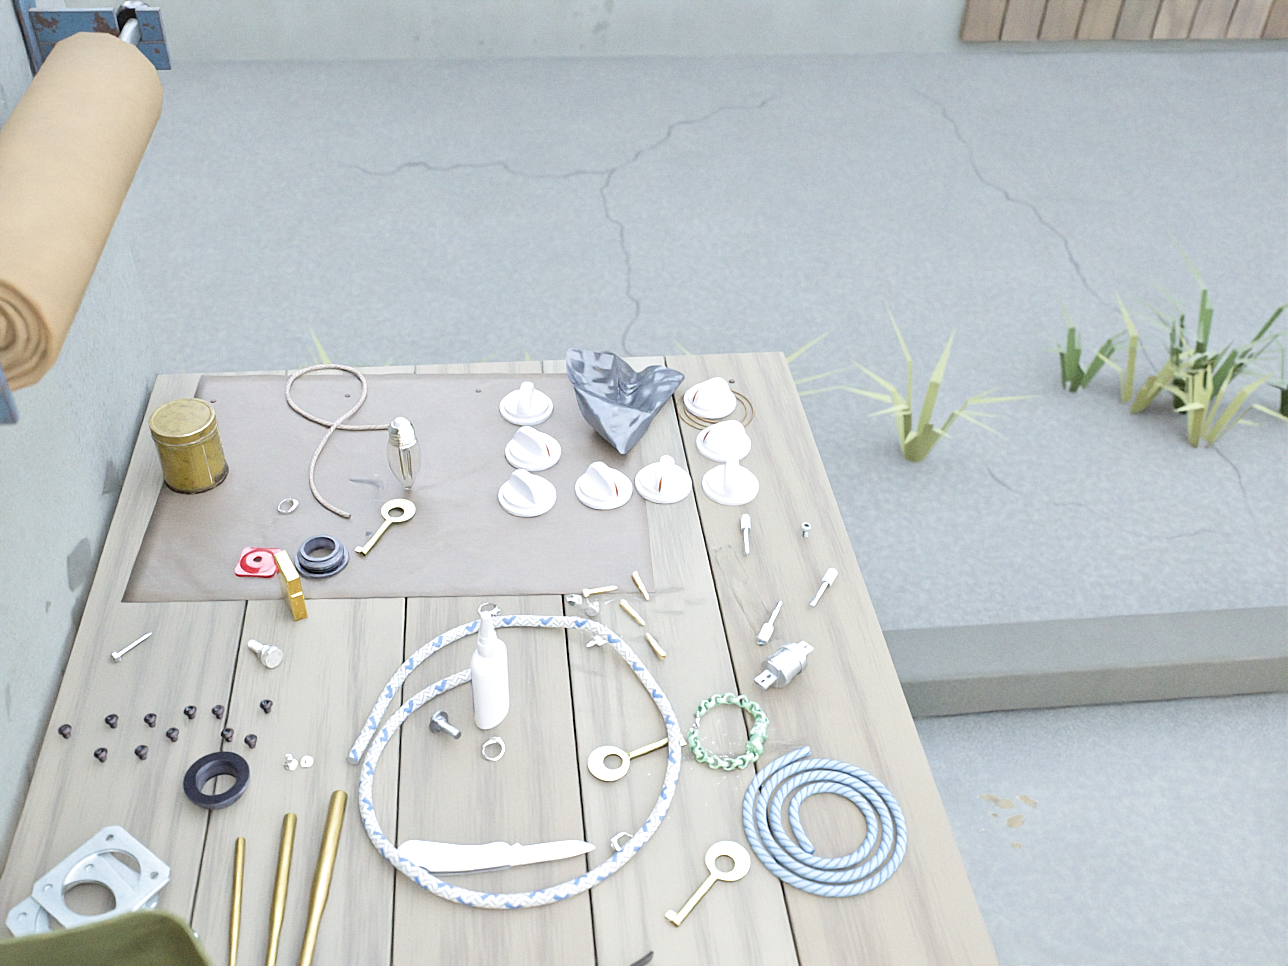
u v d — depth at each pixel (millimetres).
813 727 1061
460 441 1340
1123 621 2120
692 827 982
